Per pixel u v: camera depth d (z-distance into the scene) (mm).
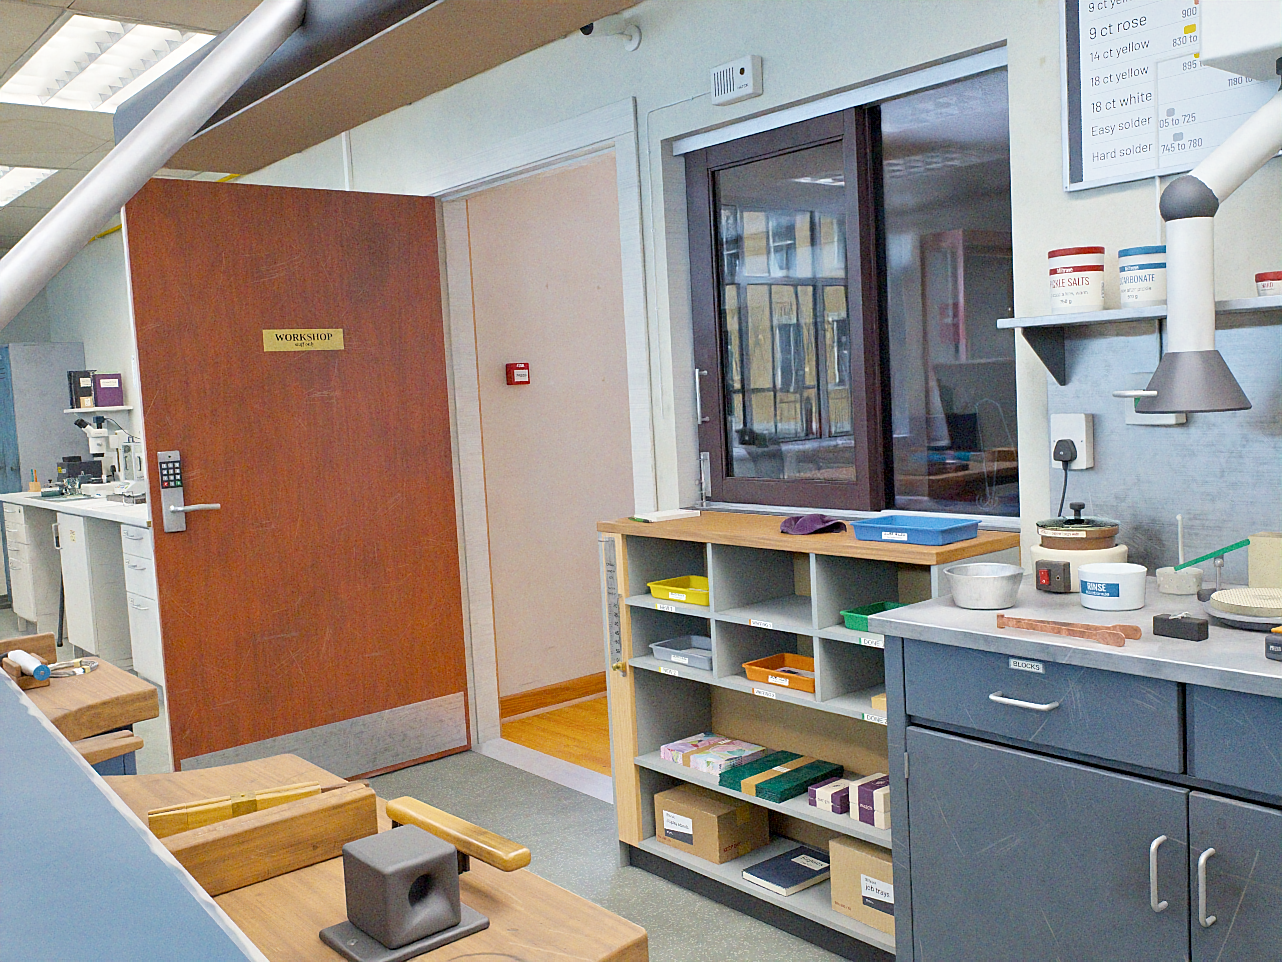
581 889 3130
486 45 419
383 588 4137
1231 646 1729
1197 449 2214
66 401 7699
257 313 3818
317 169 4930
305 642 3956
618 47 3395
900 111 2804
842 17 2773
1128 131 2262
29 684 1694
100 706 1607
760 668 2810
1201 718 1674
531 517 4824
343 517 4032
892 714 2102
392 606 4161
